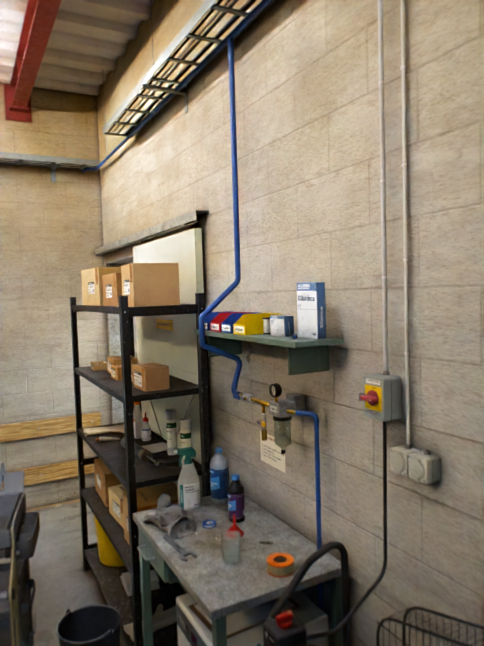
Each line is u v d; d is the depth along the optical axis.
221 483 2.339
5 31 3.458
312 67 1.866
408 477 1.563
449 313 1.398
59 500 4.637
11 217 4.372
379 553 1.695
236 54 2.353
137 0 3.224
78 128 4.593
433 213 1.427
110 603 2.859
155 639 2.549
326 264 1.857
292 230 2.035
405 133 1.478
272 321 1.923
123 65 3.883
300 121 1.948
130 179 3.886
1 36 3.613
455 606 1.434
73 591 3.238
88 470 4.717
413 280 1.503
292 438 2.117
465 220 1.338
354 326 1.742
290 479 2.148
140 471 2.556
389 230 1.576
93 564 3.281
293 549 1.924
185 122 2.910
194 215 2.681
